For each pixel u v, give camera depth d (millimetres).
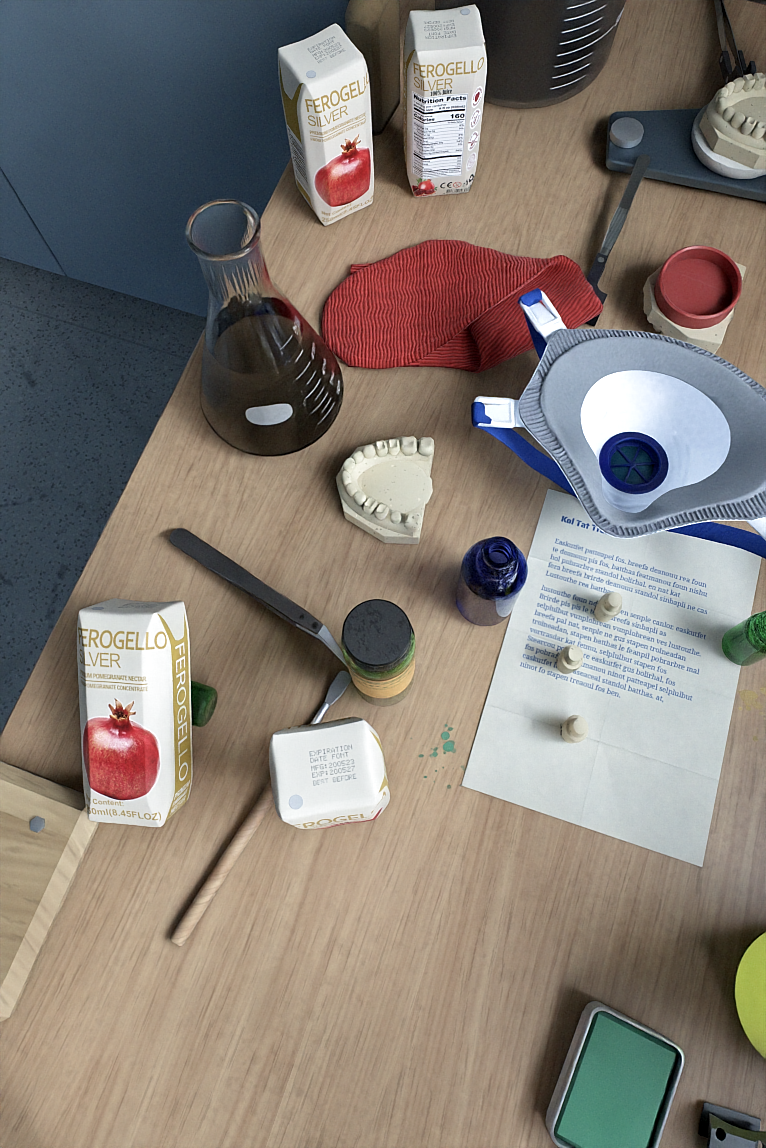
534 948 378
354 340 483
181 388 484
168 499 460
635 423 454
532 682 419
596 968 375
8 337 1452
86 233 1223
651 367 425
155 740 362
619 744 408
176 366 1423
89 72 913
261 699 420
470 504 454
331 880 390
